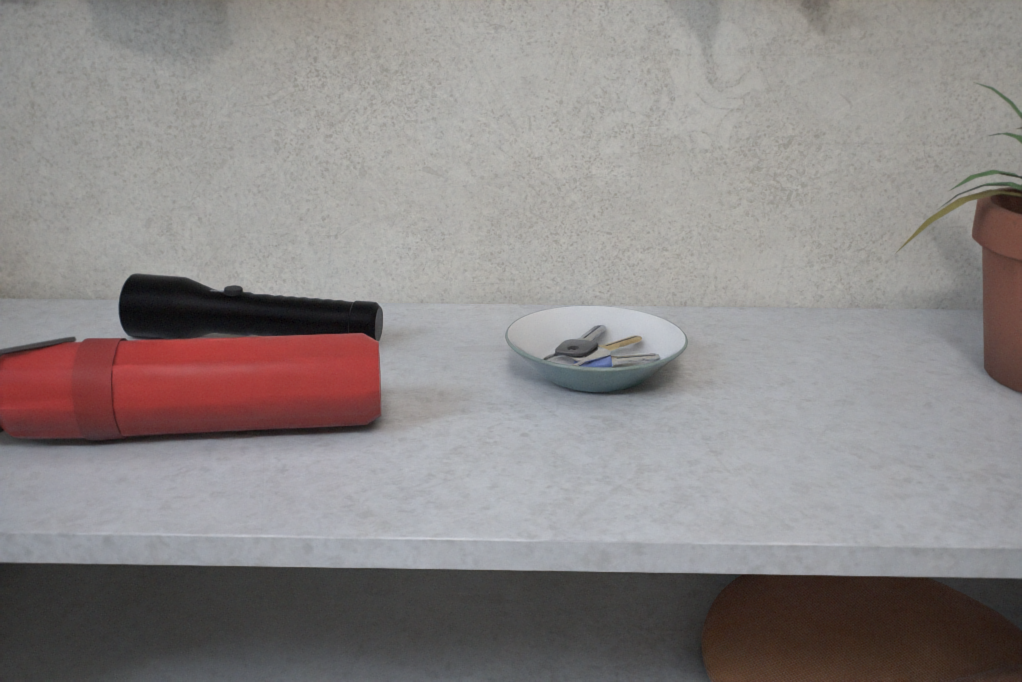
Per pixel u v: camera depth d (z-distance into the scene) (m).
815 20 0.665
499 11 0.667
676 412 0.552
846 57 0.673
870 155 0.697
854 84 0.680
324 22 0.672
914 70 0.676
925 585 0.684
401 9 0.668
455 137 0.698
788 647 0.619
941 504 0.459
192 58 0.682
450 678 0.631
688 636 0.672
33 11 0.673
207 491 0.466
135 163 0.708
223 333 0.649
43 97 0.693
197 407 0.497
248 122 0.697
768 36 0.670
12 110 0.697
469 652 0.655
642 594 0.717
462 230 0.721
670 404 0.562
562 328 0.634
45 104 0.695
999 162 0.697
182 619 0.686
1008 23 0.664
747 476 0.483
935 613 0.653
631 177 0.705
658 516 0.447
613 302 0.739
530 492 0.467
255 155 0.705
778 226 0.716
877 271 0.726
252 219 0.721
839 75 0.678
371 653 0.654
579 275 0.732
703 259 0.726
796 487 0.473
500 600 0.709
